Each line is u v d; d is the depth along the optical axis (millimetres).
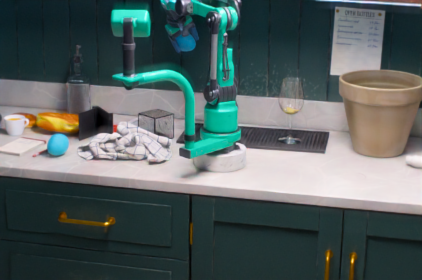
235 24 2488
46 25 3071
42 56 3105
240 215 2463
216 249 2515
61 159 2639
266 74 2951
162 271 2557
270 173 2550
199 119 3035
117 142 2639
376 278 2435
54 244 2614
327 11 2852
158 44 3003
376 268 2427
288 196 2414
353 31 2850
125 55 2264
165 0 2720
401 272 2415
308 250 2456
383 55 2851
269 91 2964
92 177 2525
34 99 3147
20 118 2883
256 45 2932
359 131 2677
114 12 2281
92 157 2640
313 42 2889
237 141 2797
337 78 2903
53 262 2627
